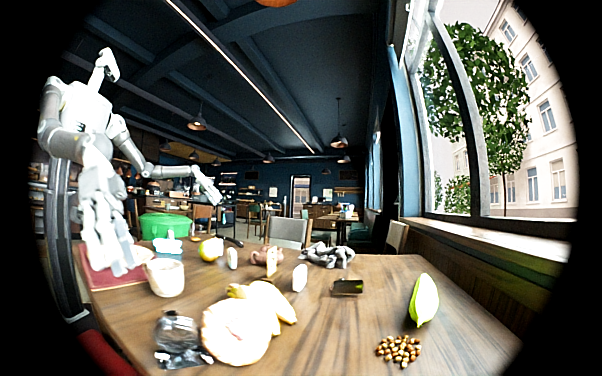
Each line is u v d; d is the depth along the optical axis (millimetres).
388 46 1419
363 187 7855
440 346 157
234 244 835
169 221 1425
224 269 503
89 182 160
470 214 575
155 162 5374
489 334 129
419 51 992
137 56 1666
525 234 250
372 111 3486
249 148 6088
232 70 2689
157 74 2065
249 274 492
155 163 5366
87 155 178
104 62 396
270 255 455
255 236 4798
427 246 726
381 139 2427
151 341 142
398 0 851
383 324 253
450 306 256
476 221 525
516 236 261
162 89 2901
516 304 146
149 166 845
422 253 786
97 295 167
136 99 3019
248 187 9836
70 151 174
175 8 1007
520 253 168
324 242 2762
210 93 3343
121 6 828
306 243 1221
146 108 3526
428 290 262
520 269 170
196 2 1259
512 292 169
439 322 217
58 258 286
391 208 2268
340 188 8442
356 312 306
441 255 572
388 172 2334
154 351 127
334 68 2653
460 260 421
